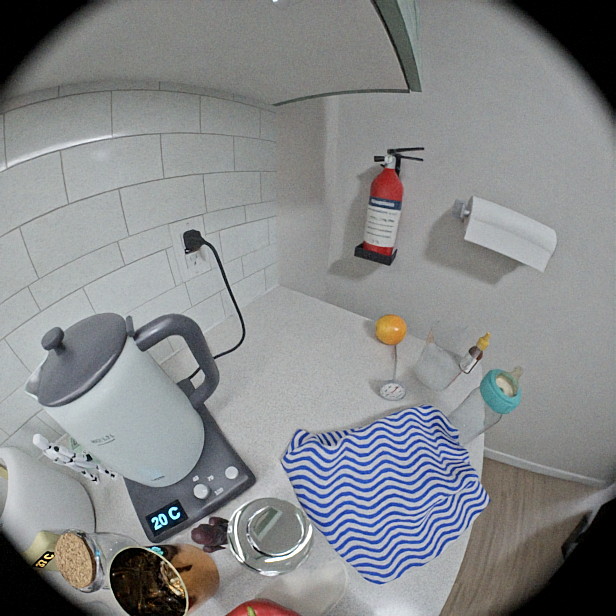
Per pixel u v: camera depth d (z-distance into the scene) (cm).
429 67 27.8
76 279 17.8
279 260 58.6
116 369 11.2
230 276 44.4
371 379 34.1
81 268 18.1
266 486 19.7
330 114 50.0
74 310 18.5
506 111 22.8
